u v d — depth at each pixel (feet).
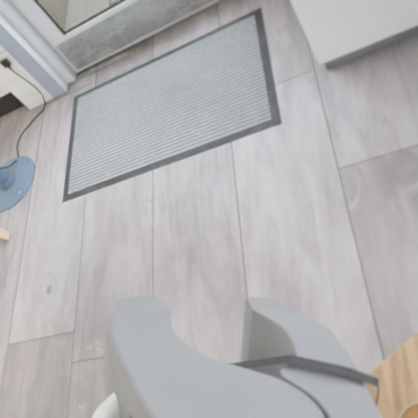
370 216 4.637
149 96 7.169
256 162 5.628
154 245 5.879
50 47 8.072
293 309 0.717
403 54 5.236
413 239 4.338
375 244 4.495
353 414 0.478
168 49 7.459
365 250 4.519
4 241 7.485
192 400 0.498
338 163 5.066
